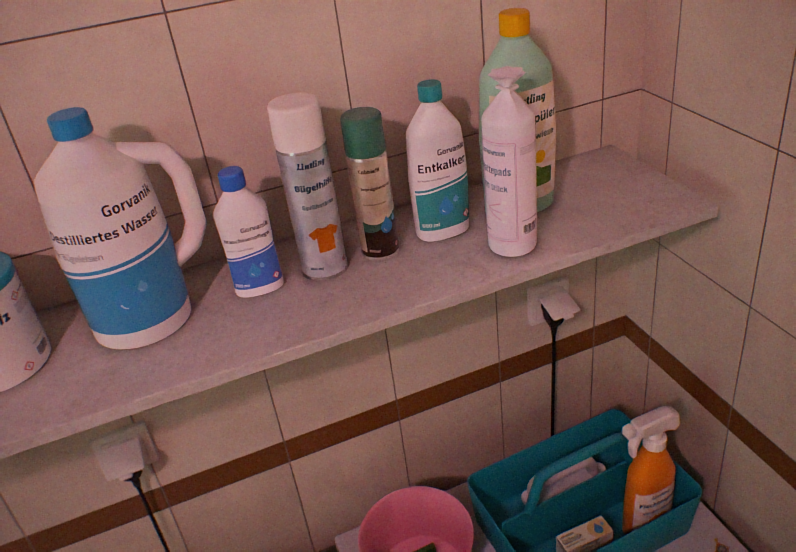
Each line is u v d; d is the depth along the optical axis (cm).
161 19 82.5
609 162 110.9
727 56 95.1
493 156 84.4
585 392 143.0
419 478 135.8
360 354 116.5
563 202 102.0
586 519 122.3
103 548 114.6
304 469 123.4
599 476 118.1
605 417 130.4
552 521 118.0
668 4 102.6
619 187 103.9
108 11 80.1
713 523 119.9
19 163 83.8
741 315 106.8
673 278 119.8
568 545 112.5
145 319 81.8
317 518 130.2
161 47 83.9
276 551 130.1
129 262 77.9
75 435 103.2
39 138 83.4
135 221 77.1
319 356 113.5
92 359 82.7
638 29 108.3
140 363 81.2
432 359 123.1
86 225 74.6
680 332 122.3
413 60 96.7
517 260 90.8
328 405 118.9
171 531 118.4
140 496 109.7
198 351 82.0
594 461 124.2
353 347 115.3
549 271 90.5
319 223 87.5
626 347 140.3
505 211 87.6
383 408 123.8
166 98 86.7
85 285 78.4
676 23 102.2
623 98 113.1
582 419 146.7
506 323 125.9
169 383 77.8
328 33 90.6
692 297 116.5
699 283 113.8
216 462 115.3
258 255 87.3
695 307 116.5
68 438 103.0
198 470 114.7
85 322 89.1
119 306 79.9
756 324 104.4
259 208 84.8
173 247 83.6
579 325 133.4
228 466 116.5
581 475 126.0
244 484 119.8
